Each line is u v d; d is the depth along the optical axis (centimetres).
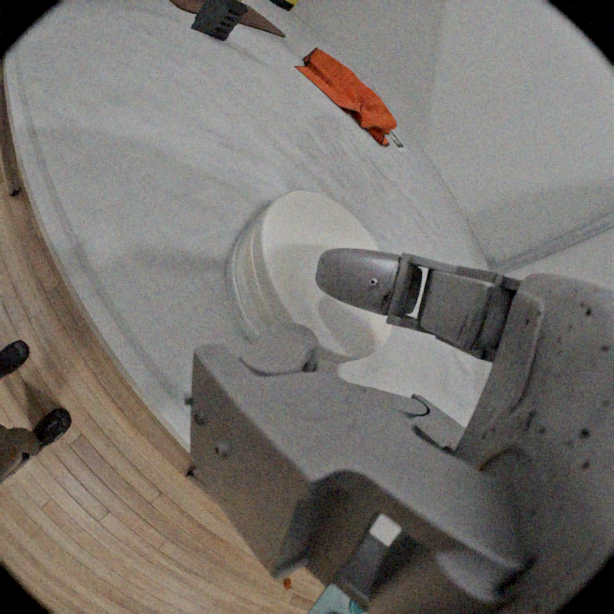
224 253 15.1
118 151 12.1
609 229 43.9
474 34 40.1
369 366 20.2
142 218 12.3
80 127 10.5
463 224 66.8
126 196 12.0
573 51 24.9
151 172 13.3
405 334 25.1
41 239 62.9
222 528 73.6
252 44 27.6
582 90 30.8
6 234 53.4
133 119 13.1
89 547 44.2
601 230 46.0
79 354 65.1
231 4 18.1
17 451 20.9
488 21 34.8
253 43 27.9
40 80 8.3
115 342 10.0
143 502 62.1
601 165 38.9
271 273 11.7
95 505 52.2
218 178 16.4
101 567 43.0
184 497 70.8
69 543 40.7
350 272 9.9
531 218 61.5
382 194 32.8
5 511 30.9
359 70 64.4
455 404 28.8
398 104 65.7
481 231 73.2
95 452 58.9
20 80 7.1
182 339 12.1
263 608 65.8
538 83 38.7
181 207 14.1
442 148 66.7
